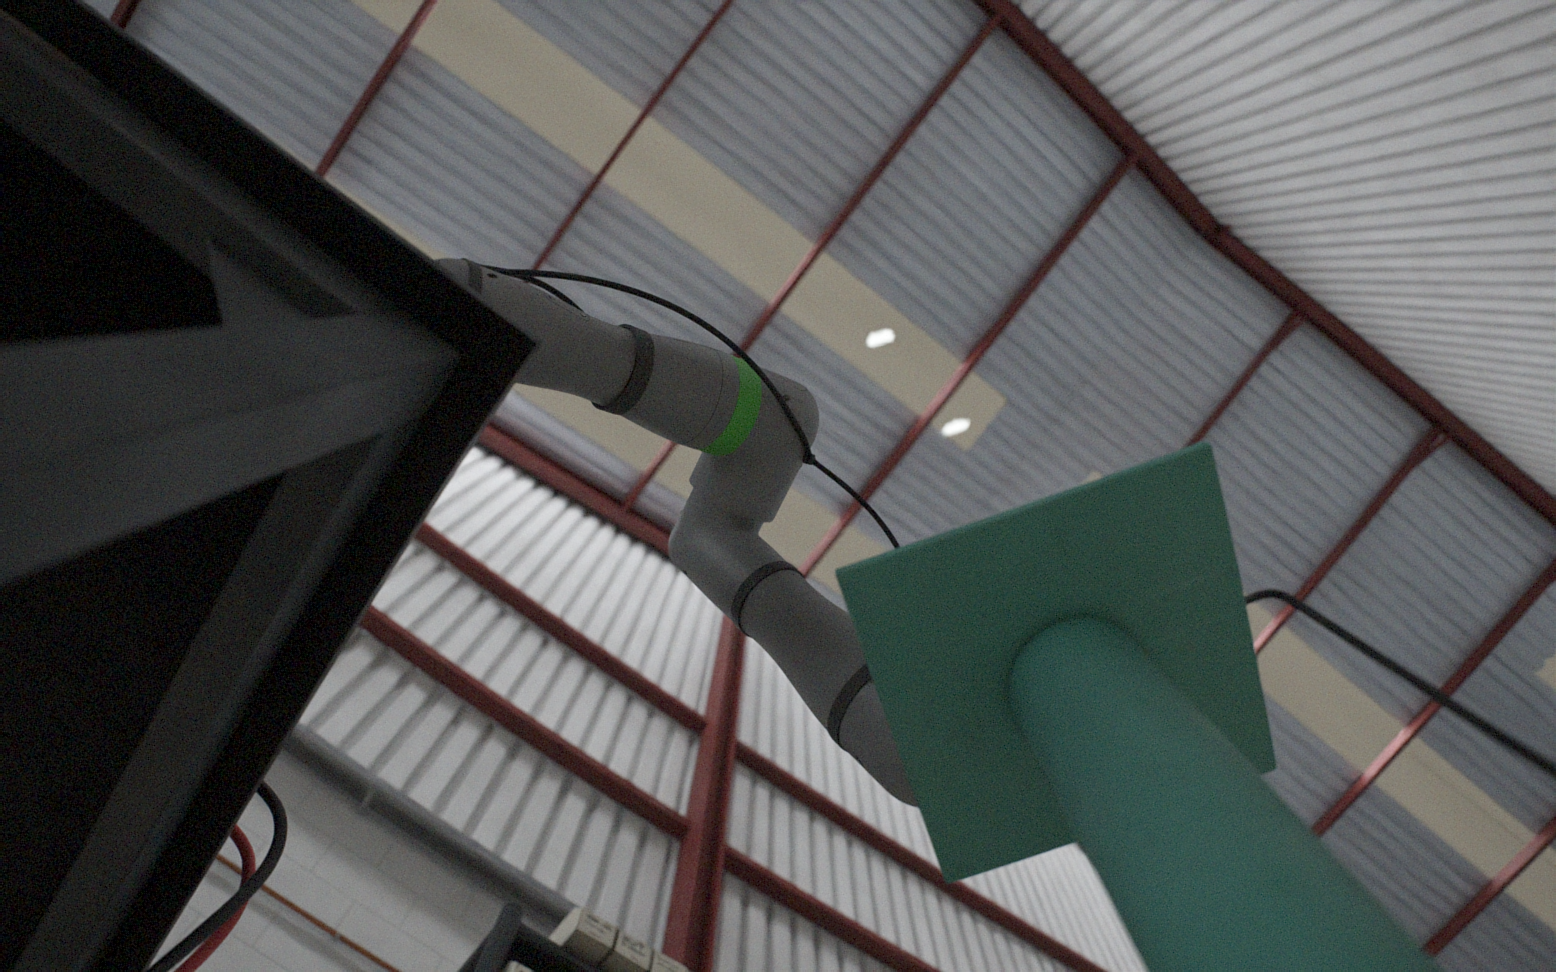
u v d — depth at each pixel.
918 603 0.624
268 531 0.576
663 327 7.893
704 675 6.817
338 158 6.802
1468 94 4.247
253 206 0.577
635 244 7.579
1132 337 8.893
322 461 0.566
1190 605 0.625
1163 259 8.700
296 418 0.411
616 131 7.207
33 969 0.662
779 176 7.618
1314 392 8.504
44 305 0.610
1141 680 0.519
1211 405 8.731
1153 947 0.360
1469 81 4.133
